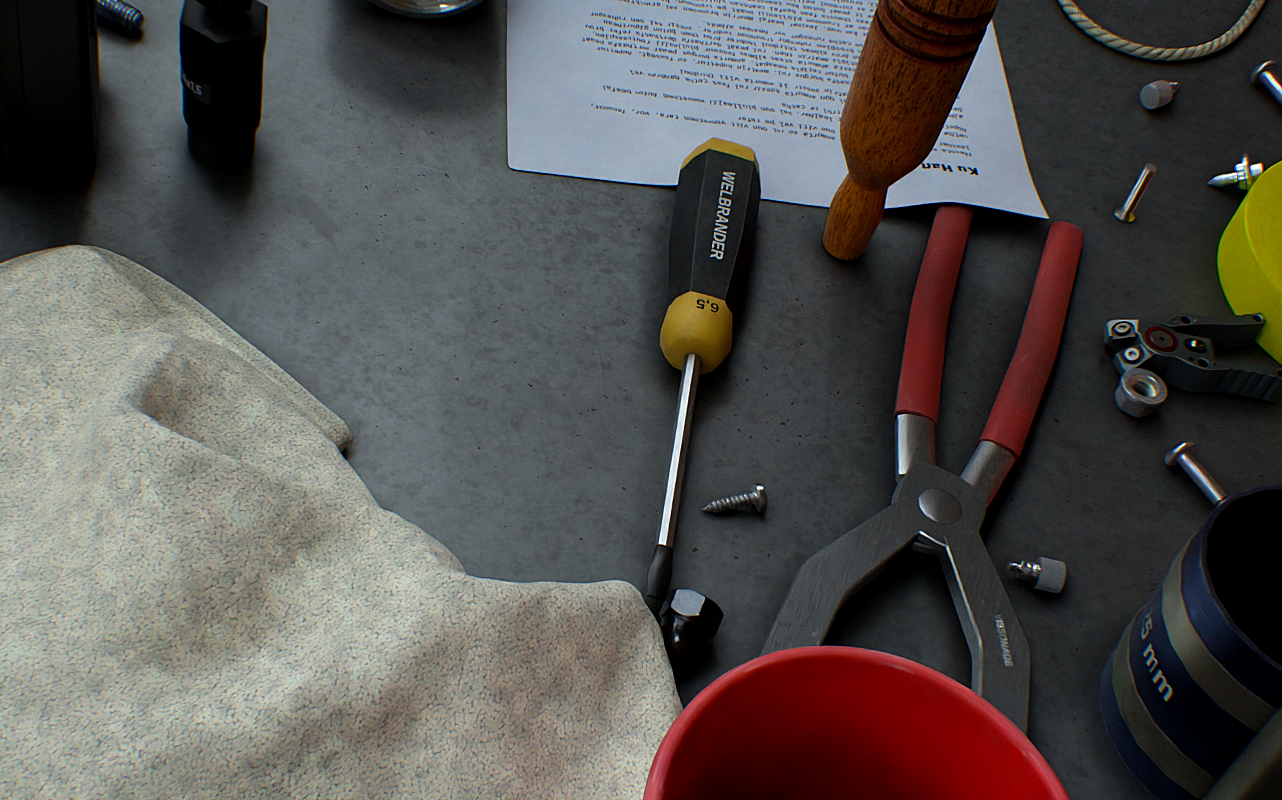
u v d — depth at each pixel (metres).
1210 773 0.547
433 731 0.511
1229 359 0.703
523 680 0.520
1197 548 0.537
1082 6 0.837
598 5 0.767
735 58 0.763
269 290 0.629
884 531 0.594
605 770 0.527
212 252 0.635
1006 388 0.653
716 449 0.623
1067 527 0.632
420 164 0.684
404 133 0.693
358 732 0.504
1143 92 0.794
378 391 0.609
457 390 0.616
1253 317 0.704
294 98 0.693
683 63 0.754
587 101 0.726
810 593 0.570
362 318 0.629
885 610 0.593
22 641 0.505
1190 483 0.657
